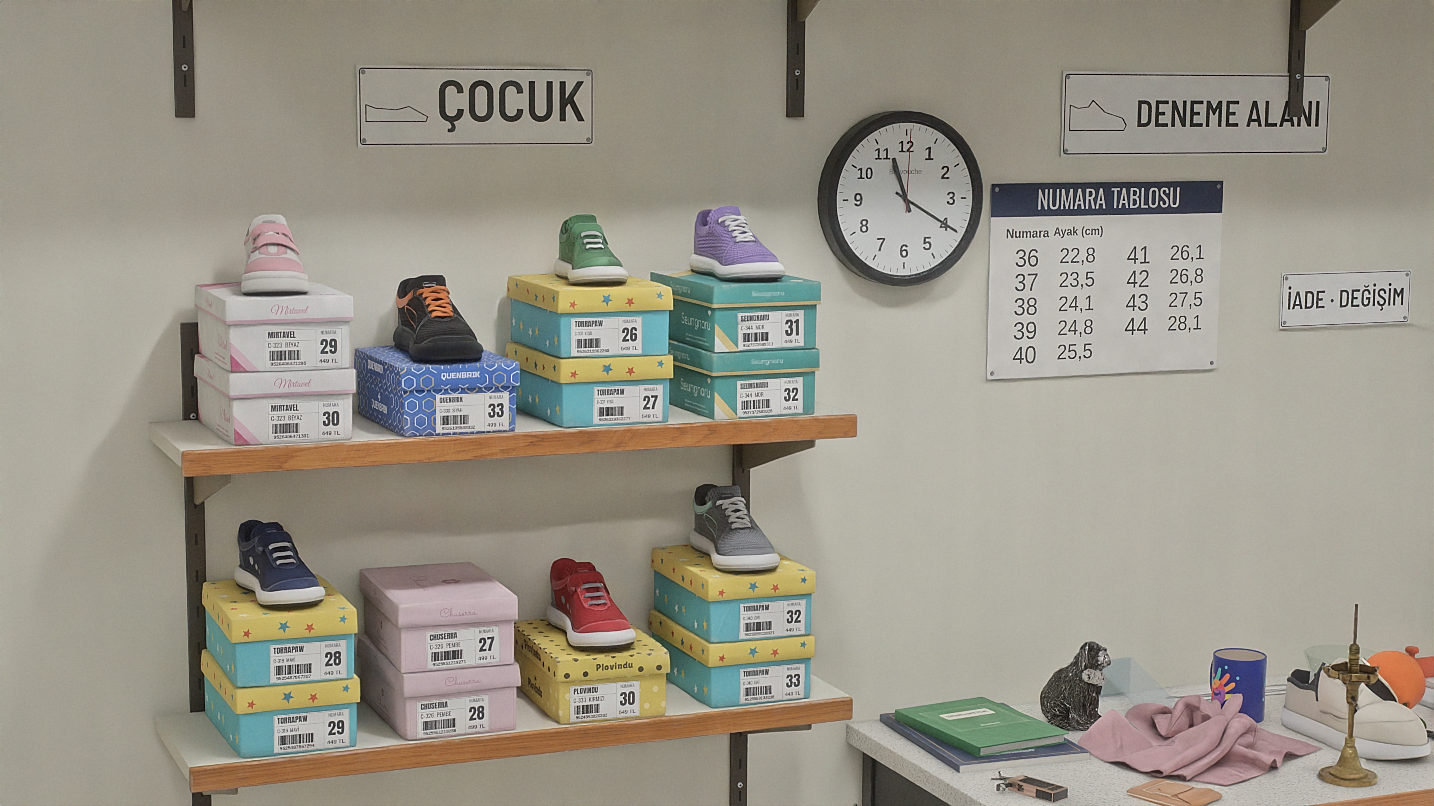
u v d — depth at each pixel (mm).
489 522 3254
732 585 3123
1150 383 3650
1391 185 3780
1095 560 3655
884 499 3493
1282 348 3740
